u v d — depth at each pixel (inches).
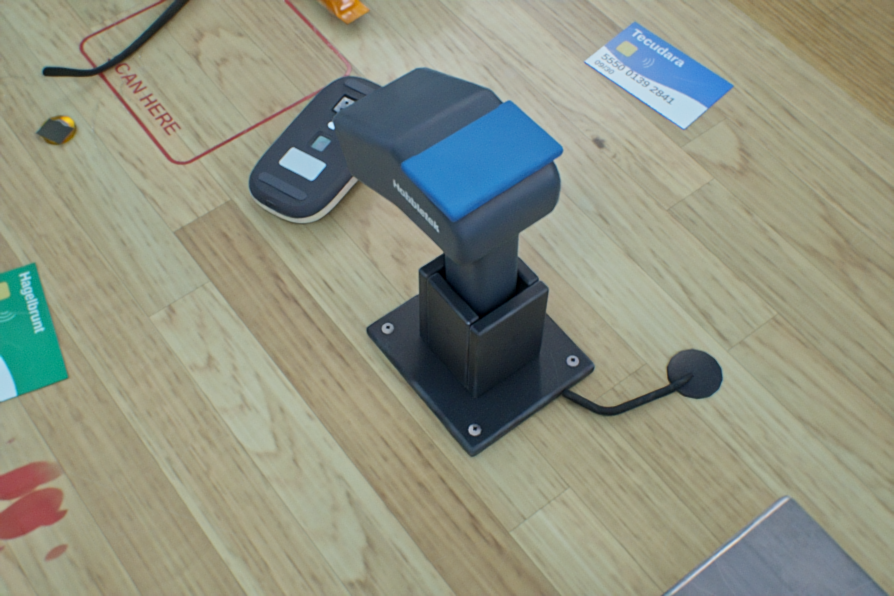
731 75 30.74
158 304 26.76
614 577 23.21
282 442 24.84
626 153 29.26
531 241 27.76
